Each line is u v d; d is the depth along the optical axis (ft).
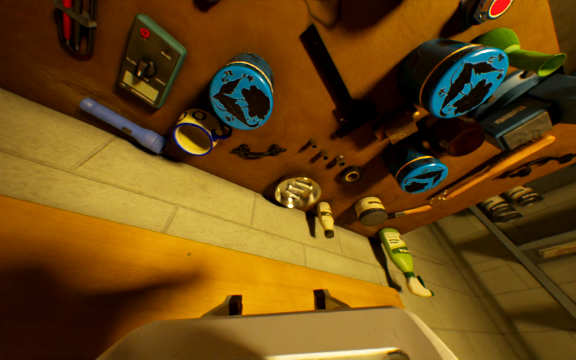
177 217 1.338
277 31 0.995
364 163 1.711
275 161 1.671
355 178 1.785
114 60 1.078
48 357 0.684
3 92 1.175
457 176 1.865
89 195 1.110
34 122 1.174
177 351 0.326
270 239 1.717
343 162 1.621
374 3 0.922
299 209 2.241
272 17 0.953
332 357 0.304
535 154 1.671
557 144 1.593
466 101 0.921
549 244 3.008
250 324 0.384
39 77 1.135
